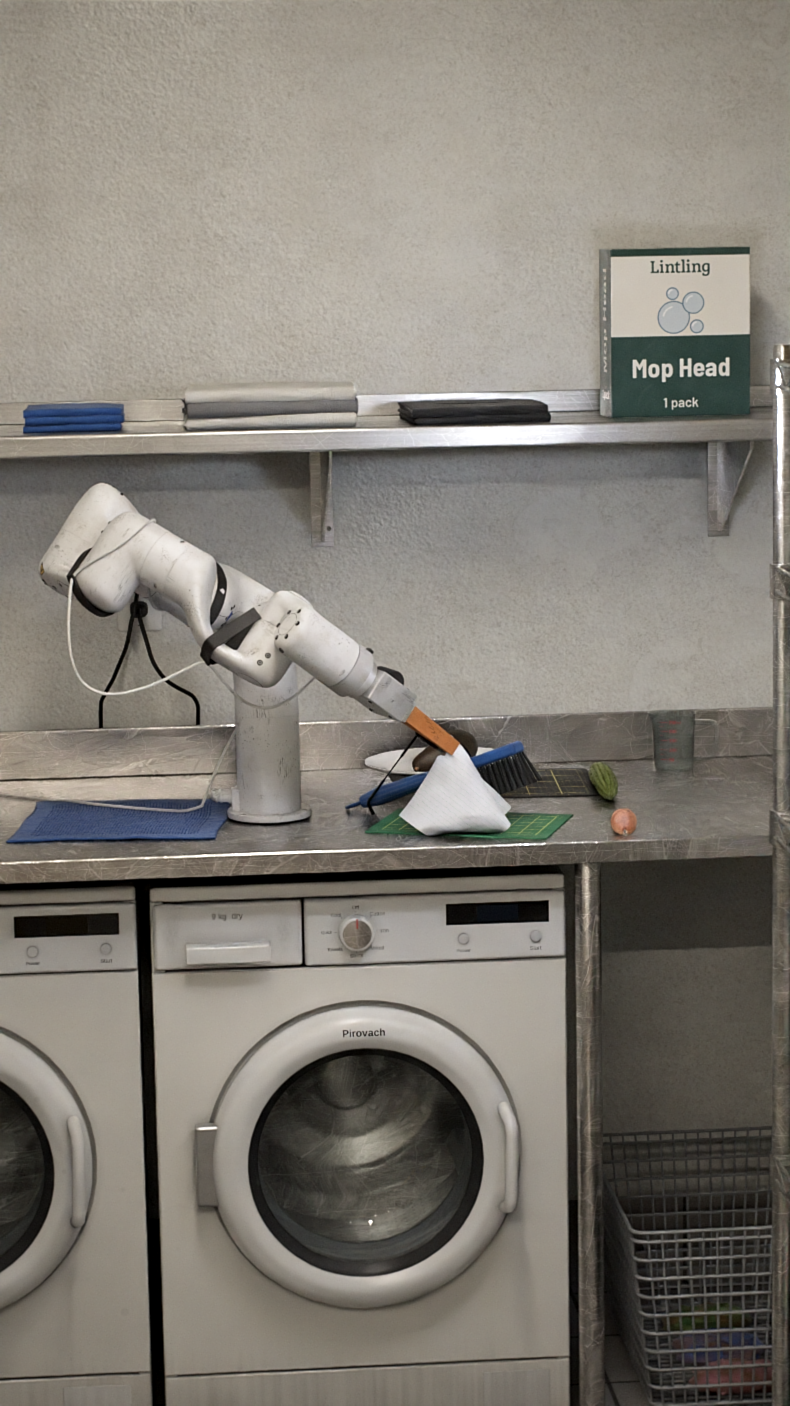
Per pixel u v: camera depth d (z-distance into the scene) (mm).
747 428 4567
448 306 4800
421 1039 4286
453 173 4769
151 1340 4647
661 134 4787
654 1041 5014
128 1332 4385
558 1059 4355
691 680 4926
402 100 4745
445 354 4811
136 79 4706
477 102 4755
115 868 4190
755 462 4880
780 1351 3960
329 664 4155
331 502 4828
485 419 4561
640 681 4919
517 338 4817
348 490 4831
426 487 4841
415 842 4256
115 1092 4328
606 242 4805
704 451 4870
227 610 4402
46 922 4277
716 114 4789
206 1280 4362
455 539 4858
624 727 4881
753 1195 5069
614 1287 4795
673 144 4791
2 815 4517
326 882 4288
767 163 4808
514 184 4779
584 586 4887
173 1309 4364
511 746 4349
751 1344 4696
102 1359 4388
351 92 4736
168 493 4808
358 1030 4276
